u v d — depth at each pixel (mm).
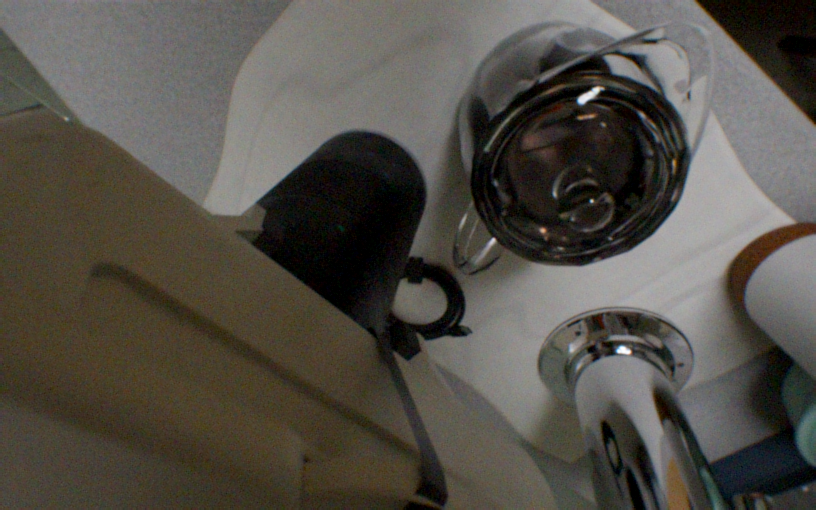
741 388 377
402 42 289
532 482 155
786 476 375
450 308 379
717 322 349
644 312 351
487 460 138
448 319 395
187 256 90
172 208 98
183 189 383
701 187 299
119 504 53
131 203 88
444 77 295
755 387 374
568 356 380
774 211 297
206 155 361
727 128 278
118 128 364
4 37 587
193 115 345
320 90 315
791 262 270
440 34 282
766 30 943
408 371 136
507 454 154
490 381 429
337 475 74
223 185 372
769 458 389
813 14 915
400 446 108
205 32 310
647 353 346
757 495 186
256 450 56
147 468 51
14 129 73
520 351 403
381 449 102
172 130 355
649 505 248
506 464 147
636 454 275
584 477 476
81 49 335
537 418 442
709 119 277
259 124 337
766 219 301
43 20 329
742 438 405
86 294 69
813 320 244
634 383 319
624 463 275
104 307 69
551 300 368
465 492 85
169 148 365
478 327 398
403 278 377
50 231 66
